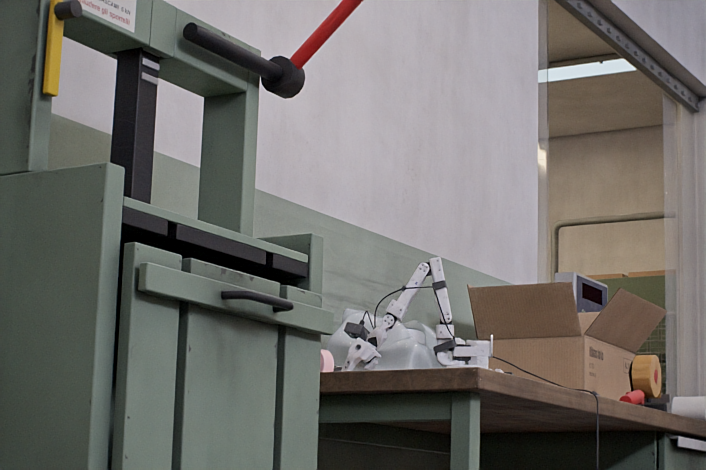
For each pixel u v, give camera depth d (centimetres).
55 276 205.1
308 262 248.8
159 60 245.9
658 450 350.2
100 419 198.5
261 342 229.1
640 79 988.3
